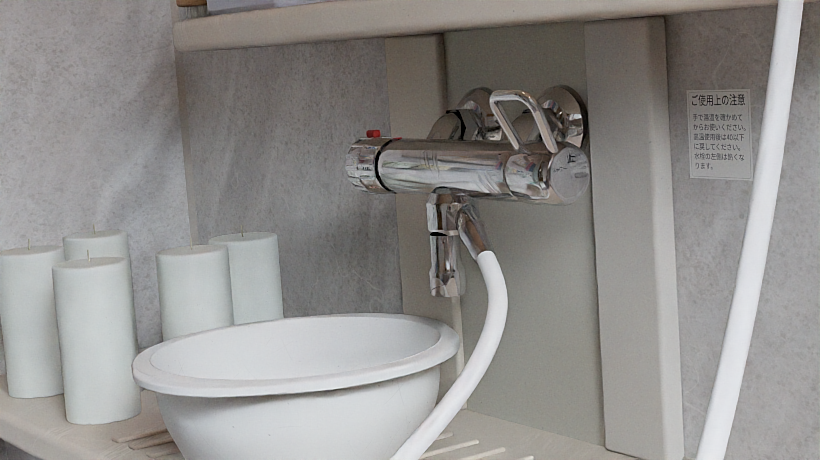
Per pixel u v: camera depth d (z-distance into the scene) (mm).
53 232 1687
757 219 823
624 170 1125
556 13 1025
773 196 828
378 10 1190
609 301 1158
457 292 1182
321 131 1522
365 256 1483
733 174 1063
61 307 1385
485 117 1245
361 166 1262
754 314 810
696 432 1128
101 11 1703
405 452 998
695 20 1074
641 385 1140
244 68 1638
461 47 1286
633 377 1147
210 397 1101
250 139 1648
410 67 1339
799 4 853
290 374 1317
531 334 1257
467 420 1312
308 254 1576
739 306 809
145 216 1752
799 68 1002
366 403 1104
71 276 1373
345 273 1519
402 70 1350
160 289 1433
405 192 1235
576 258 1196
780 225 1033
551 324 1233
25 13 1651
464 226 1153
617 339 1156
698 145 1087
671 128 1108
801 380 1036
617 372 1161
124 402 1398
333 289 1543
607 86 1128
